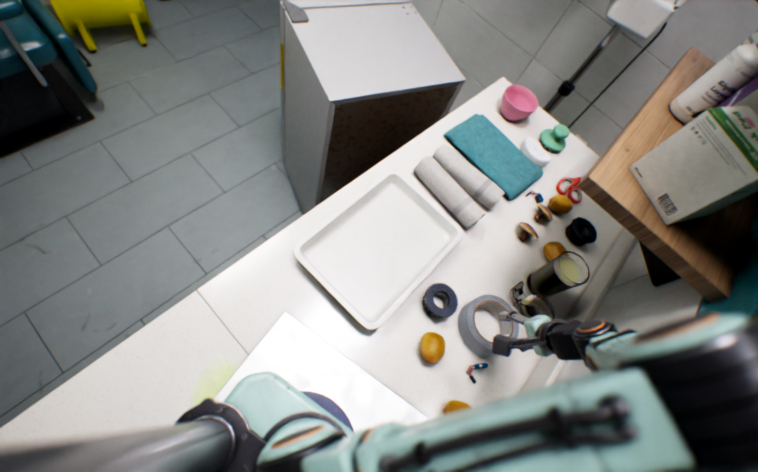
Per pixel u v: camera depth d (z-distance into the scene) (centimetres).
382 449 22.7
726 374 14.8
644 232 47.4
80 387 52.9
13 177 152.4
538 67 176.0
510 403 20.9
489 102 104.6
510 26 174.3
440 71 113.3
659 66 141.7
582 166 100.9
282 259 69.2
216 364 58.5
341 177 135.6
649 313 55.8
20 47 125.6
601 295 73.3
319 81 100.0
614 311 65.2
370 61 108.1
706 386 15.1
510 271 79.4
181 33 212.9
